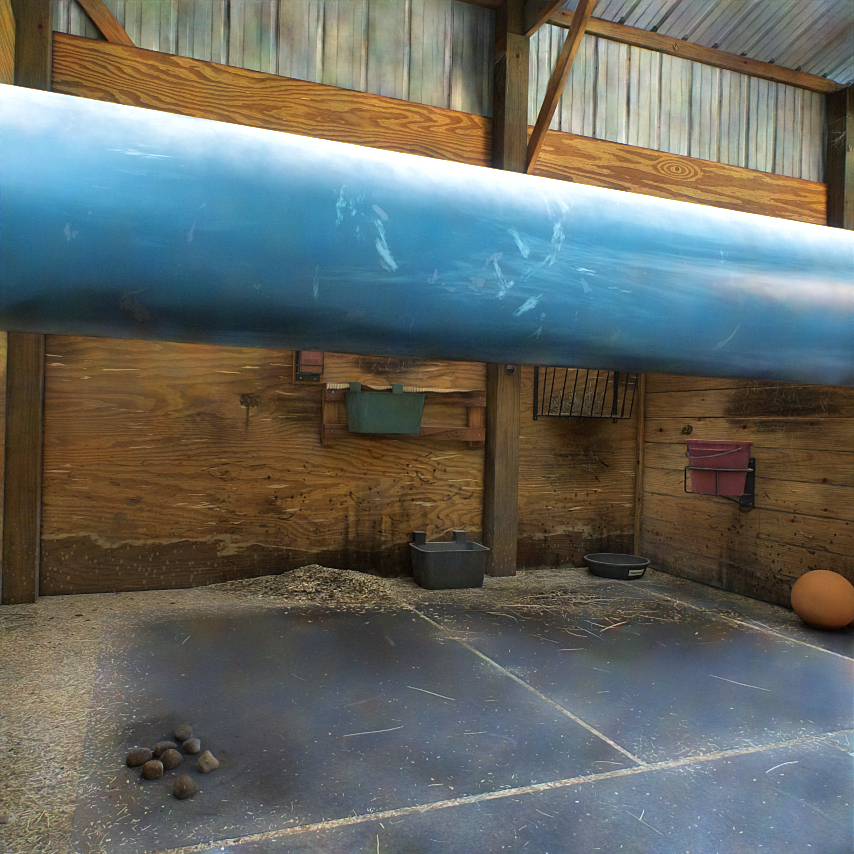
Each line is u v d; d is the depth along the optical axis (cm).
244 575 350.0
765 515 345.6
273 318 16.4
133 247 14.5
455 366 388.9
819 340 21.7
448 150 386.0
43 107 14.3
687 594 357.7
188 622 285.0
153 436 334.6
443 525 387.5
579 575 396.4
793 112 481.8
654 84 440.7
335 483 365.9
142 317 15.6
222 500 346.1
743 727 196.5
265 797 153.3
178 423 338.5
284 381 356.0
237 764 167.8
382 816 147.2
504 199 17.6
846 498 306.7
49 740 178.1
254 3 354.5
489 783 161.9
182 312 15.7
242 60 353.2
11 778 159.0
